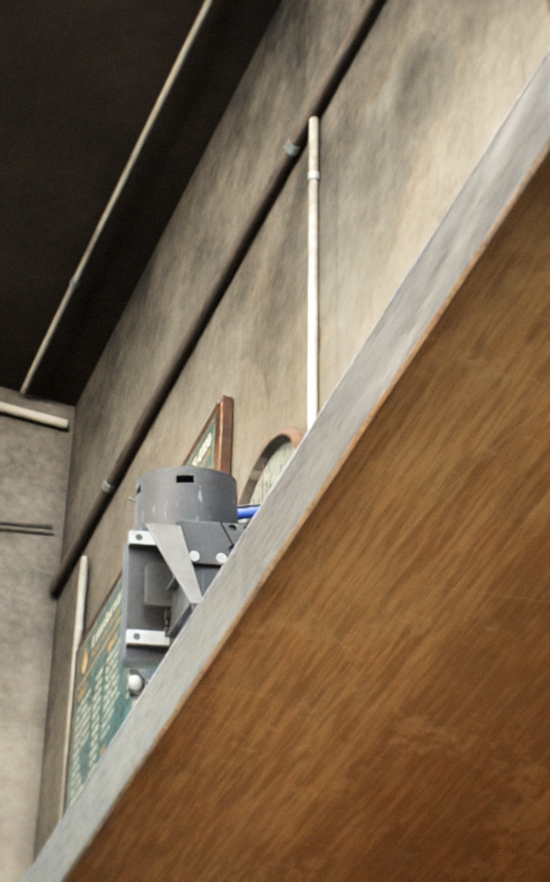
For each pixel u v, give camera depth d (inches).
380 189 118.23
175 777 40.04
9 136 161.95
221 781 40.12
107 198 166.59
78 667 154.00
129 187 165.71
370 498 33.91
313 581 35.51
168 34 154.54
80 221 168.43
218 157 157.91
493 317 30.86
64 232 169.33
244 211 146.28
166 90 157.42
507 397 32.12
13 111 160.11
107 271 172.47
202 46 155.33
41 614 170.00
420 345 30.29
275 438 119.91
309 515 33.14
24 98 159.16
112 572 155.57
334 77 131.47
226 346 141.43
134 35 154.64
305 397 121.57
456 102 110.11
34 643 168.06
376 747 39.18
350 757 39.44
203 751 39.36
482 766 39.63
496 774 39.83
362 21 128.24
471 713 38.33
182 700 36.88
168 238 166.83
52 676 165.75
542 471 33.36
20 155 163.37
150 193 166.15
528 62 101.57
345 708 38.25
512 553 34.89
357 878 42.77
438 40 115.20
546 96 27.84
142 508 51.37
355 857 42.15
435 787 40.18
